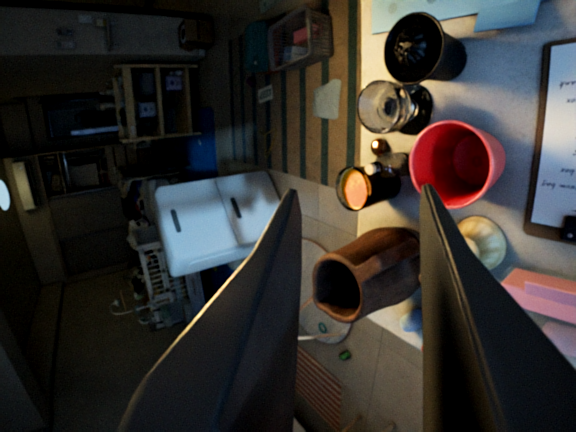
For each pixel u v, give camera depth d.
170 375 0.054
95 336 4.315
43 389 3.150
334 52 1.501
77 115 7.186
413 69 0.342
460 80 0.373
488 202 0.378
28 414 2.558
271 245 0.077
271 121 2.149
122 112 2.975
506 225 0.363
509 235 0.361
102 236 6.133
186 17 2.739
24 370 2.622
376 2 0.442
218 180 2.107
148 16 2.548
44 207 5.248
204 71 3.057
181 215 1.873
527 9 0.277
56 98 5.410
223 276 3.766
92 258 6.103
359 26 1.327
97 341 4.208
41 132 5.377
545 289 0.232
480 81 0.352
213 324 0.062
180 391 0.051
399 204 0.511
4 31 1.954
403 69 0.356
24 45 2.060
